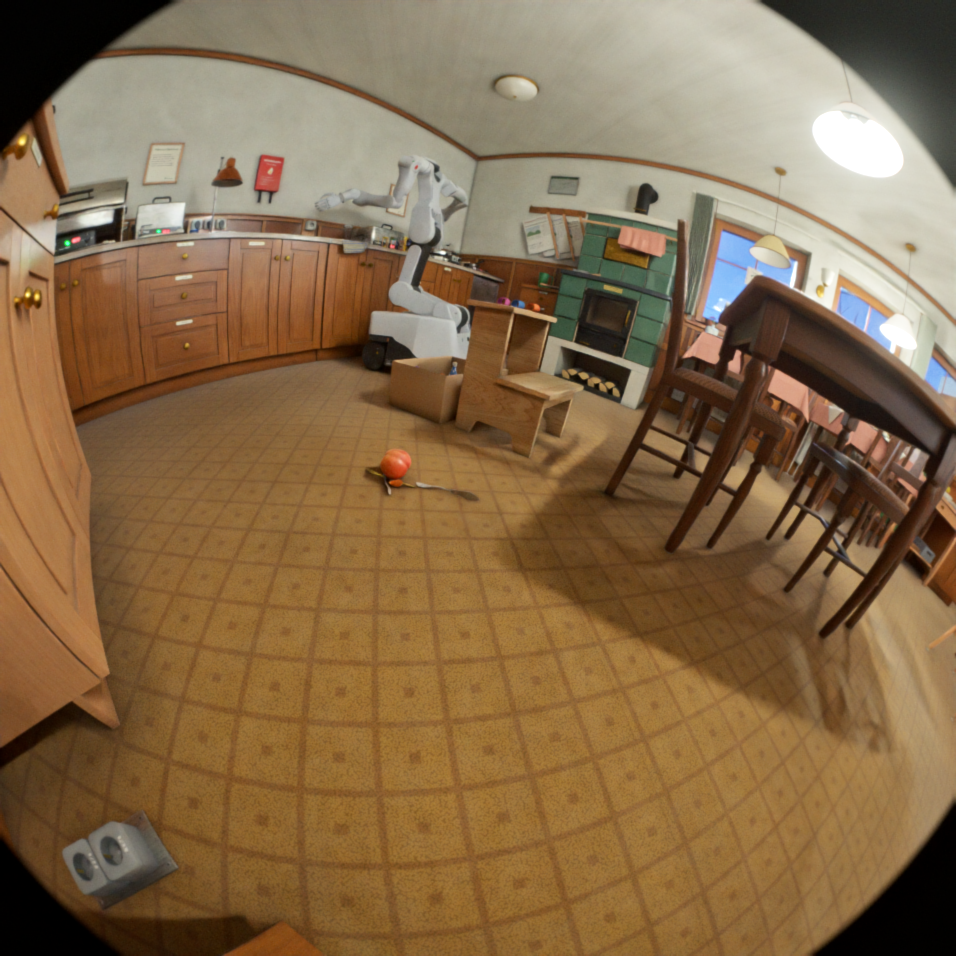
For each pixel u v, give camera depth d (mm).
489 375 1108
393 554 649
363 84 1067
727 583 718
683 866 179
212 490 697
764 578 756
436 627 522
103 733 185
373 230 1872
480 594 600
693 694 438
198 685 325
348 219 2021
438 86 1161
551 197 2388
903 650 412
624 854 217
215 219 1180
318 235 1905
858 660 440
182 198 946
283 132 1101
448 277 2484
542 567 688
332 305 1805
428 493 856
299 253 1417
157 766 199
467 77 1031
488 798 297
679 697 435
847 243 883
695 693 440
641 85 717
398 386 1330
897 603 673
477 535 745
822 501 1417
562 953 99
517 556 706
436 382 1208
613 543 801
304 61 637
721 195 1478
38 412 197
